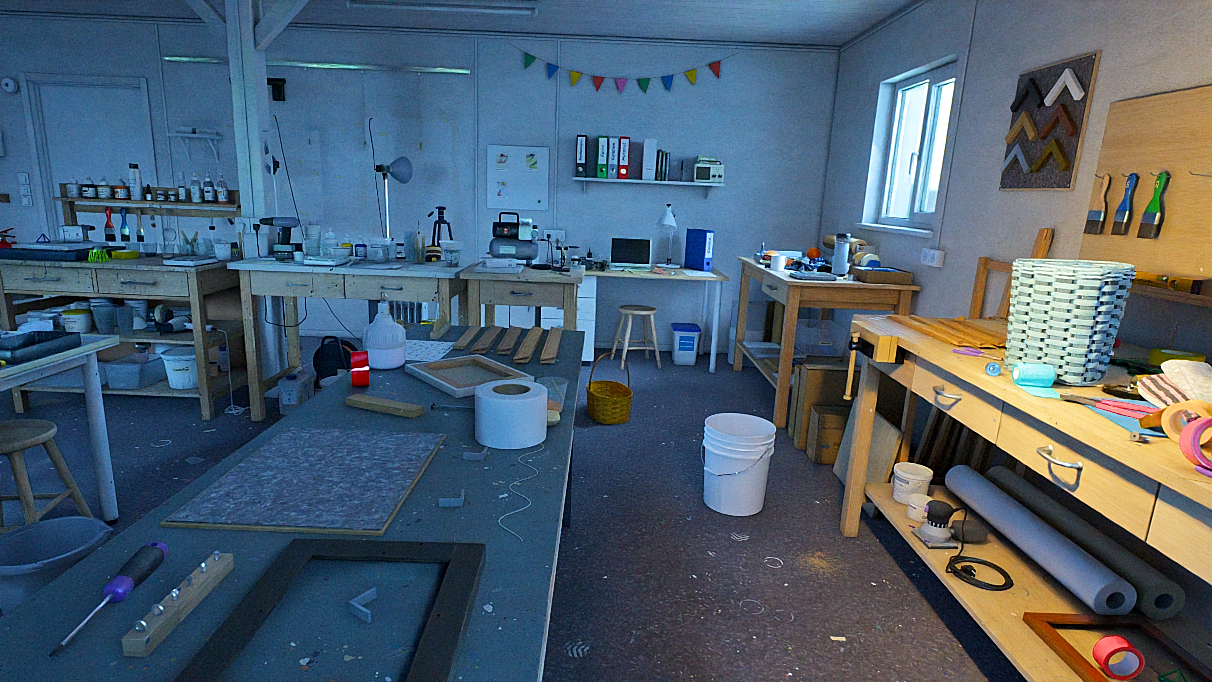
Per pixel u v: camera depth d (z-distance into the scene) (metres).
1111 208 2.312
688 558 2.487
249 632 0.747
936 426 3.215
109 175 5.526
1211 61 1.986
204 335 3.588
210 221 5.352
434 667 0.705
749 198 5.453
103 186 3.857
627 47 5.197
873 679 1.897
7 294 3.542
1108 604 1.866
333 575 0.907
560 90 5.273
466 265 3.790
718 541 2.619
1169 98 2.092
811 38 4.971
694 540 2.618
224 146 5.391
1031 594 1.957
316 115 5.330
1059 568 1.979
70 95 5.384
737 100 5.280
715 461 2.820
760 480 2.814
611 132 5.343
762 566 2.454
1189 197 2.006
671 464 3.344
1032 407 1.502
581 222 5.508
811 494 3.071
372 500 1.105
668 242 5.540
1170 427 1.282
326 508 1.072
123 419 3.641
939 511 2.182
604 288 5.633
